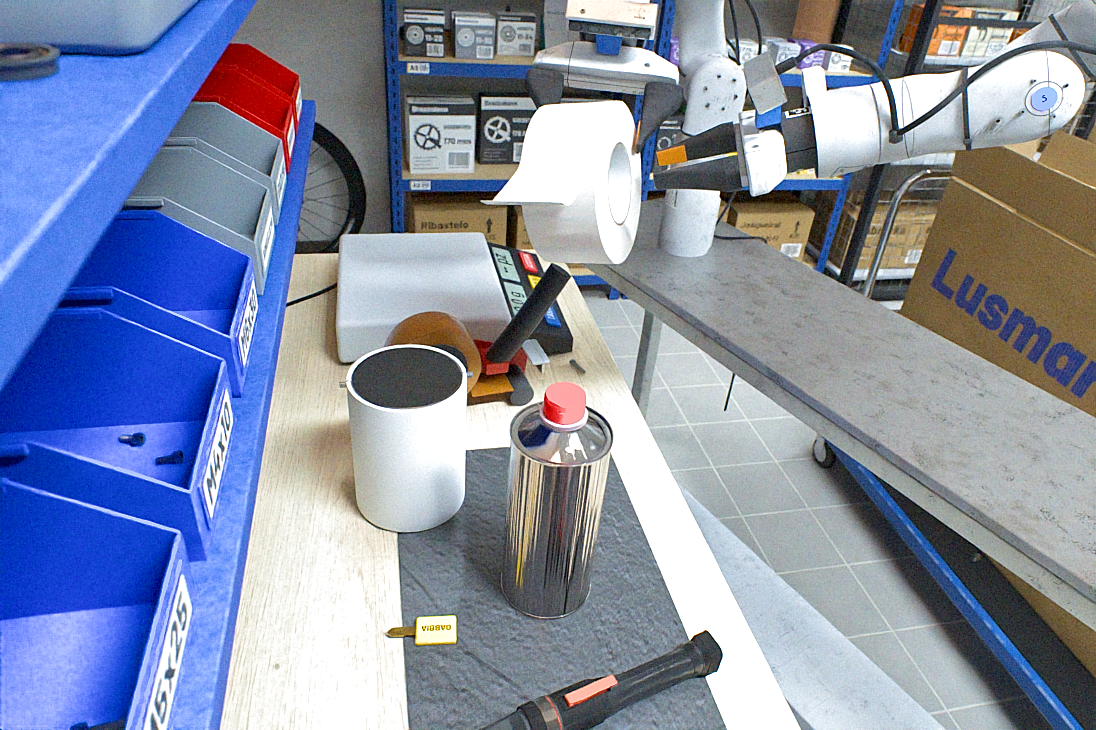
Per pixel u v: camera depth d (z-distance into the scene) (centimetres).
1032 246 164.6
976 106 62.0
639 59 78.6
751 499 217.6
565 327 108.2
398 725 60.0
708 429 244.0
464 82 297.8
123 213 53.4
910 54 273.3
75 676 32.6
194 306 58.3
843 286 129.0
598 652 66.9
